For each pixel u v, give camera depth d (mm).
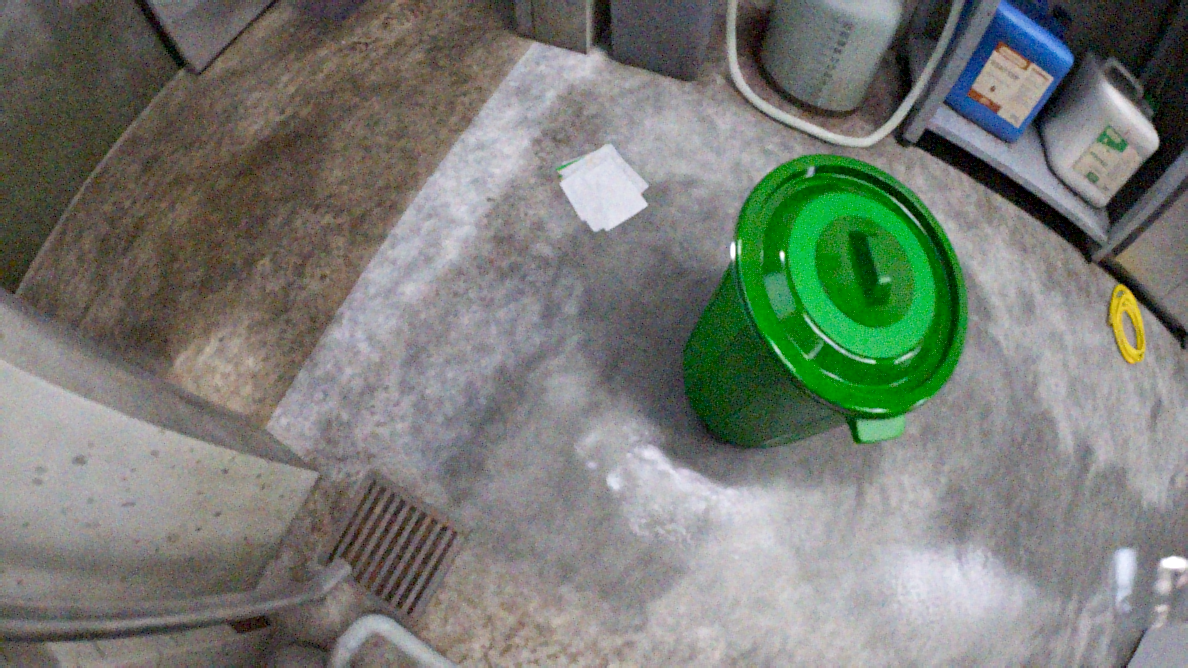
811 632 557
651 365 817
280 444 769
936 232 457
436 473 761
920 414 701
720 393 621
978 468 622
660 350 828
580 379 818
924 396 373
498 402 812
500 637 623
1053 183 762
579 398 803
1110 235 652
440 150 1085
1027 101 705
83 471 320
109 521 356
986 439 644
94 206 1158
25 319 326
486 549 696
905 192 485
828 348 419
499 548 695
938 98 824
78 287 1018
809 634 556
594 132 1070
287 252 995
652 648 591
